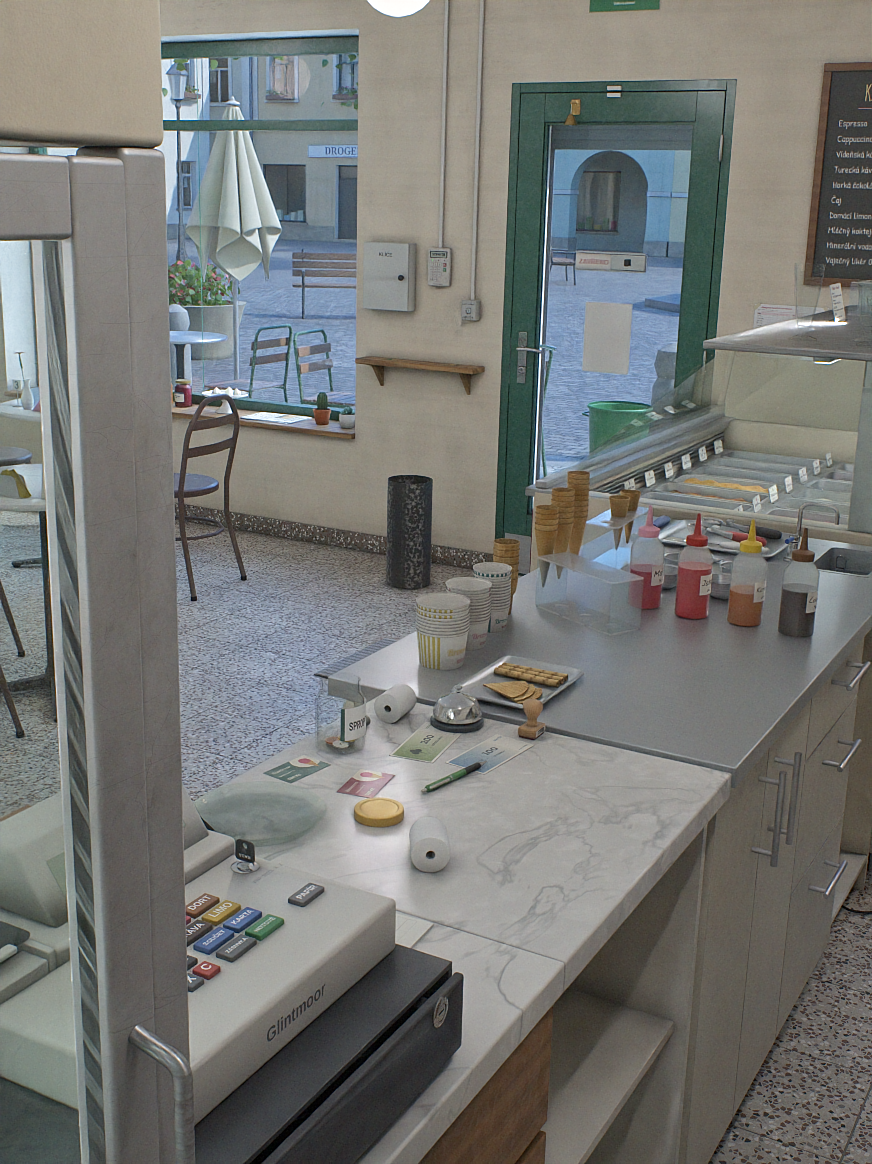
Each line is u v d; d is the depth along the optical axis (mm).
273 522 6968
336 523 6785
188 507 7220
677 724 2174
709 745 2093
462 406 6291
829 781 2793
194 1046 1069
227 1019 1105
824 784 2752
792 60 5250
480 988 1437
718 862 2105
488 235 6034
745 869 2268
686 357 5724
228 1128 1062
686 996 2099
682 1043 2121
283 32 6349
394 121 6130
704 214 5551
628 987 2146
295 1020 1168
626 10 5512
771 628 2675
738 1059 2449
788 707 2259
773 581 3007
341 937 1231
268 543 6840
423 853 1671
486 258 6063
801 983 2868
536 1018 1439
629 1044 2059
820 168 5272
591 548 3250
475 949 1511
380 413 6515
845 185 5250
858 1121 2643
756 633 2642
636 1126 2199
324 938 1228
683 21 5416
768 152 5371
